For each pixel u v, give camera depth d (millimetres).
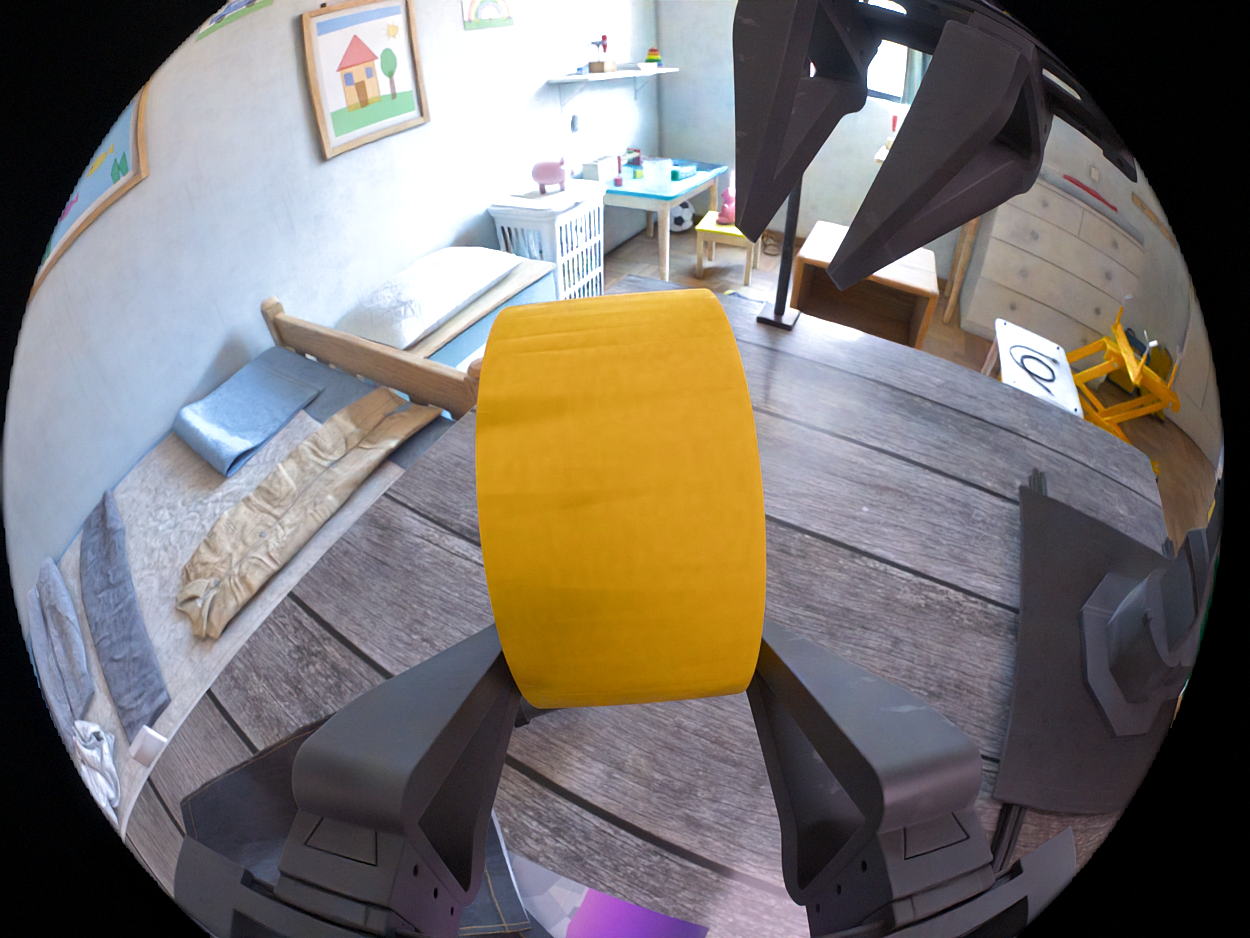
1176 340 1477
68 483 794
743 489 87
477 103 1586
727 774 353
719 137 2583
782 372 694
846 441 595
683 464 88
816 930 66
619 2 1886
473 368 853
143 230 797
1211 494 1254
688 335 98
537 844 321
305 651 434
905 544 487
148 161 694
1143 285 1528
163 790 304
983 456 566
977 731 343
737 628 93
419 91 1341
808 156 121
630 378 94
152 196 771
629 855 314
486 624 455
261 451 951
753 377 688
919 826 56
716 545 88
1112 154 58
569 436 90
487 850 312
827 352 727
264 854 278
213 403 1080
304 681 412
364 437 937
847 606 446
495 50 1509
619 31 2009
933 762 59
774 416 631
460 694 85
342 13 924
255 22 690
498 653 103
